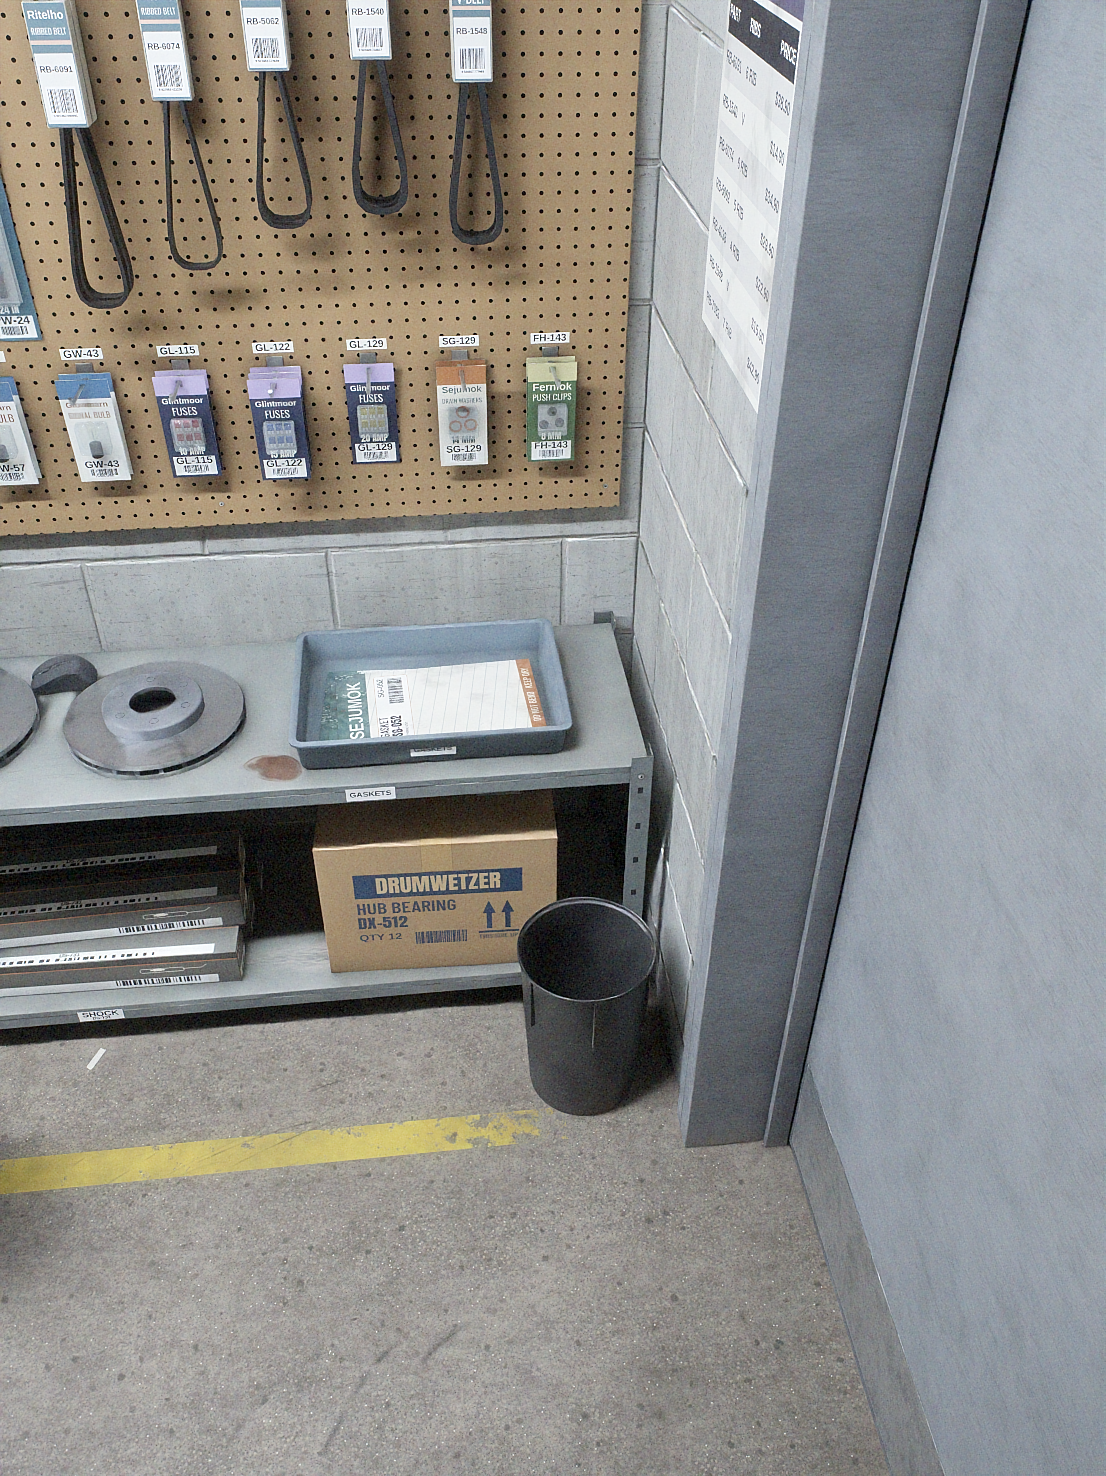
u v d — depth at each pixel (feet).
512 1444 5.599
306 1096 7.023
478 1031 7.389
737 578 5.002
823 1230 6.231
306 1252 6.299
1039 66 3.437
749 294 4.513
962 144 3.664
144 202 5.726
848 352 4.070
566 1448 5.588
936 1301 4.795
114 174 5.639
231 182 5.717
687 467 5.788
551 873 6.942
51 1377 5.807
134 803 6.209
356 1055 7.245
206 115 5.536
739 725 4.989
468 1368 5.858
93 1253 6.283
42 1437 5.602
